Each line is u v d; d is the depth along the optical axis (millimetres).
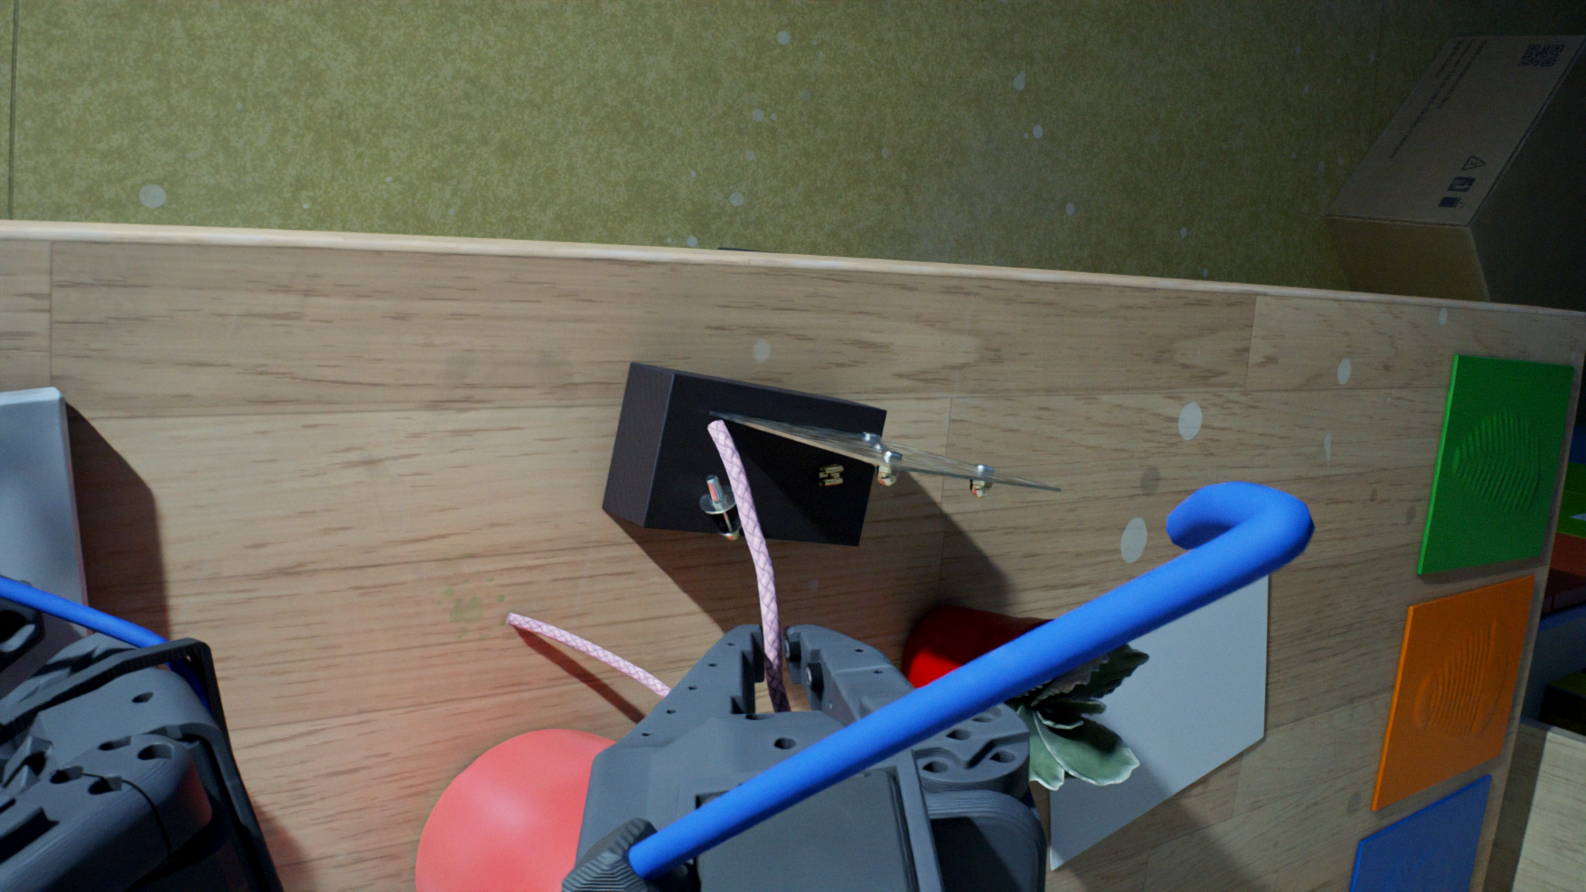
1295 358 593
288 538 341
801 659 265
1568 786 891
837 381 439
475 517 372
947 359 466
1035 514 507
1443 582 722
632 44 1369
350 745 361
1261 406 584
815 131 1523
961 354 470
